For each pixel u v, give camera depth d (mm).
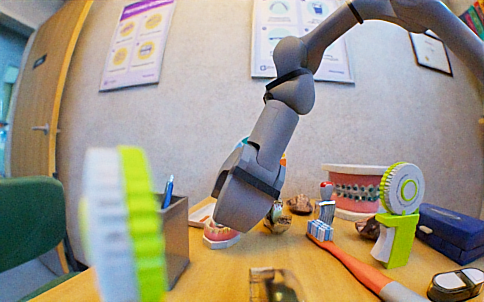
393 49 682
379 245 207
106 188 53
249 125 764
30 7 720
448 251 162
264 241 330
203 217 442
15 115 856
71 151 911
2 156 2302
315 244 310
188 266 229
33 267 647
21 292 378
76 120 913
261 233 369
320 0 735
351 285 178
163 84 827
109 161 60
